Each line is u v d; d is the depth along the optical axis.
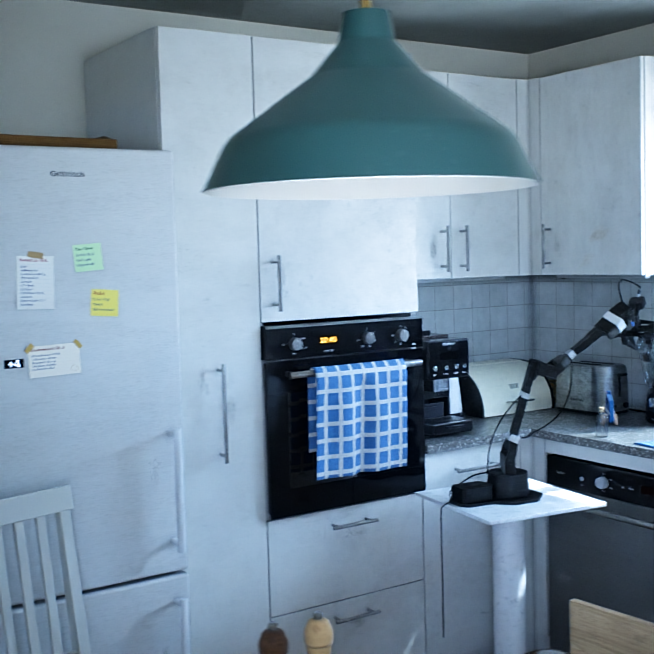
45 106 3.250
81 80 3.312
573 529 3.554
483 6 3.510
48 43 3.247
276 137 0.936
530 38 4.066
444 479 3.463
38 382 2.587
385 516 3.330
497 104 3.833
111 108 3.131
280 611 3.121
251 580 3.060
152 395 2.761
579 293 4.226
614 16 3.718
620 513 3.373
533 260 3.946
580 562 3.535
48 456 2.609
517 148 0.984
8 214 2.528
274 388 3.051
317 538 3.186
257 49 2.998
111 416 2.698
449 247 3.675
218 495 2.986
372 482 3.268
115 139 2.890
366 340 3.205
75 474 2.650
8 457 2.552
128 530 2.738
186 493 2.929
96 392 2.673
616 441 3.358
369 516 3.294
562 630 3.627
